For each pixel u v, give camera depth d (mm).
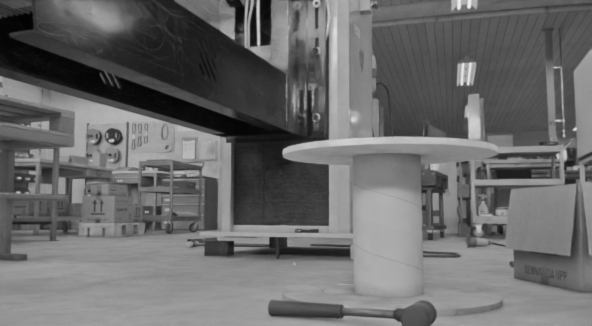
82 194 9711
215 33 1942
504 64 9238
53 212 5101
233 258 2933
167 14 1670
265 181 3020
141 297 1544
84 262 2720
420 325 1071
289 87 2592
